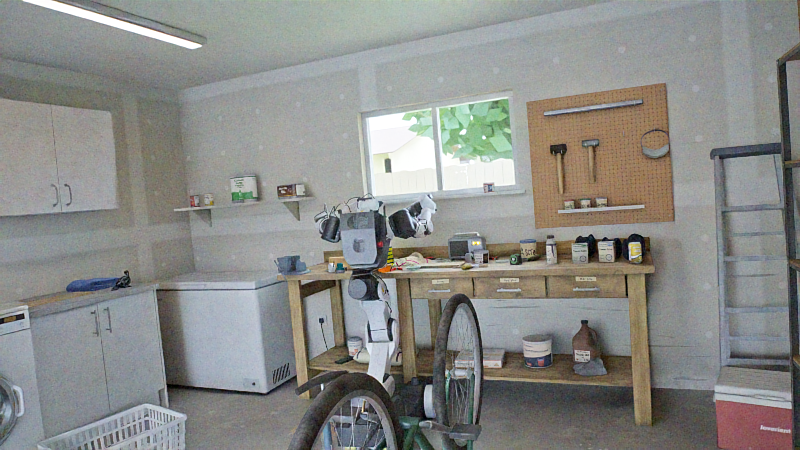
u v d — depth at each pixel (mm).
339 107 4202
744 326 3238
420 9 3266
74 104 3902
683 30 3243
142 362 3667
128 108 4340
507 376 3277
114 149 3834
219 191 4729
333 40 3749
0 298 3356
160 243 4567
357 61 4111
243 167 4607
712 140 3230
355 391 1334
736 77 3153
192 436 3307
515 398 3500
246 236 4652
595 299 3569
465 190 3922
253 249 4633
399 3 3134
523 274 3083
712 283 3290
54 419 3075
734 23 3134
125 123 4306
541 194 3632
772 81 3083
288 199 4165
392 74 4008
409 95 3969
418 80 3932
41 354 3032
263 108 4480
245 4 2941
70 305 3173
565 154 3551
